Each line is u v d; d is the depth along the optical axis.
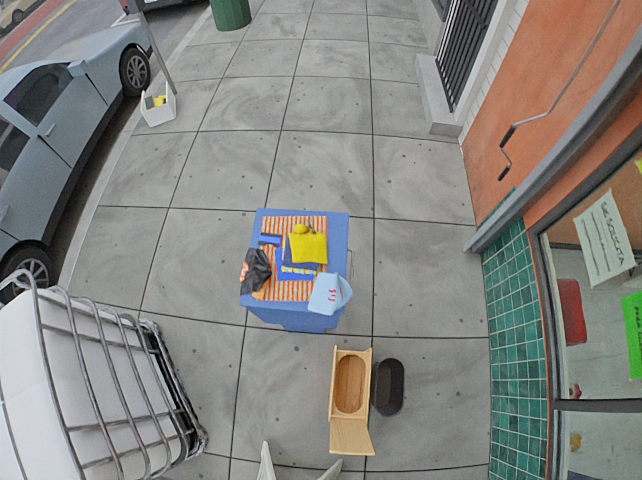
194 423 1.605
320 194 2.441
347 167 2.558
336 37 3.534
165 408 1.457
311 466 1.603
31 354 0.809
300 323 1.414
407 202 2.406
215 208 2.398
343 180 2.499
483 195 2.205
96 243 2.270
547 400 1.192
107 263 2.190
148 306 2.044
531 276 1.517
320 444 1.666
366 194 2.439
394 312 2.032
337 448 1.048
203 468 1.573
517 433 1.365
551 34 1.187
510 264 1.763
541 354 1.325
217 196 2.447
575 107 1.113
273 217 1.217
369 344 1.942
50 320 0.947
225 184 2.498
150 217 2.372
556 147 1.122
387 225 2.318
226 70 3.244
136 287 2.106
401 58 3.318
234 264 2.189
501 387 1.657
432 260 2.191
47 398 0.755
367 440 1.143
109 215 2.390
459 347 1.913
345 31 3.614
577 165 1.143
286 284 1.098
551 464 1.016
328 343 1.948
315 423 1.725
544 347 1.311
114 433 0.943
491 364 1.845
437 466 1.575
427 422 1.708
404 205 2.394
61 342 0.946
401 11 3.973
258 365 1.884
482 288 2.090
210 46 3.535
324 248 1.140
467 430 1.667
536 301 1.444
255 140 2.709
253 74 3.177
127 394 1.203
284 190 2.461
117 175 2.587
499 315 1.840
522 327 1.547
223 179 2.521
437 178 2.512
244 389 1.814
